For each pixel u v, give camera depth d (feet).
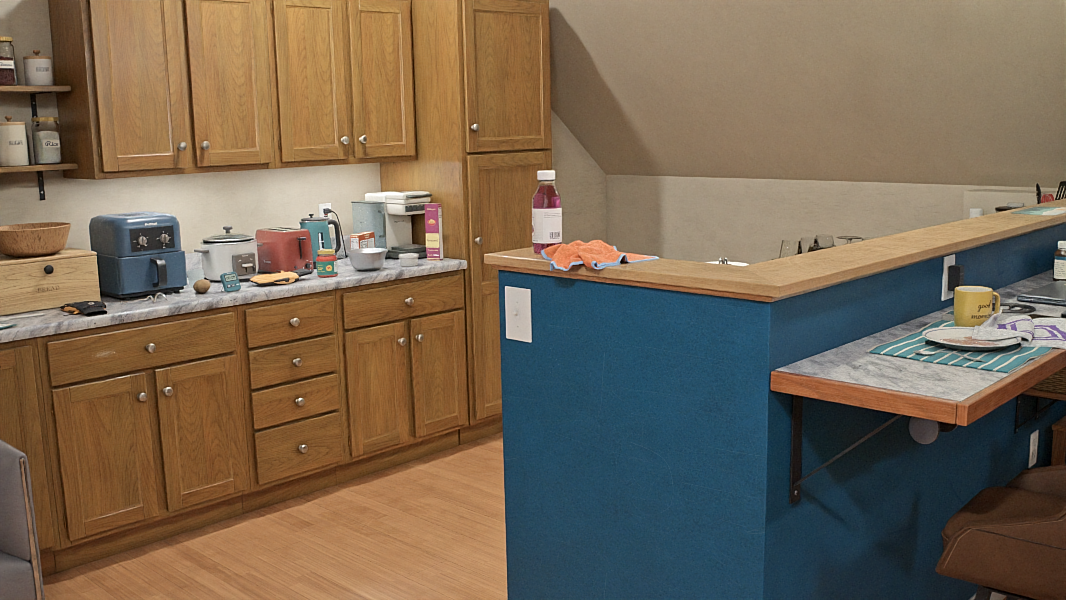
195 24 13.024
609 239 21.047
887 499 8.260
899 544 8.545
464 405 15.814
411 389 15.097
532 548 8.500
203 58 13.169
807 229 17.863
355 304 14.110
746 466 6.889
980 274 9.221
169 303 12.261
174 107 12.946
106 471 11.795
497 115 15.689
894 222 16.729
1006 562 6.308
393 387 14.784
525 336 8.174
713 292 6.835
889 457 8.196
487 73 15.446
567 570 8.245
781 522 7.013
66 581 11.554
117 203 13.633
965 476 9.503
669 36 15.903
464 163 15.371
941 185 16.093
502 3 15.483
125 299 12.586
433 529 12.913
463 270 15.645
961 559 6.510
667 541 7.467
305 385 13.656
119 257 12.460
